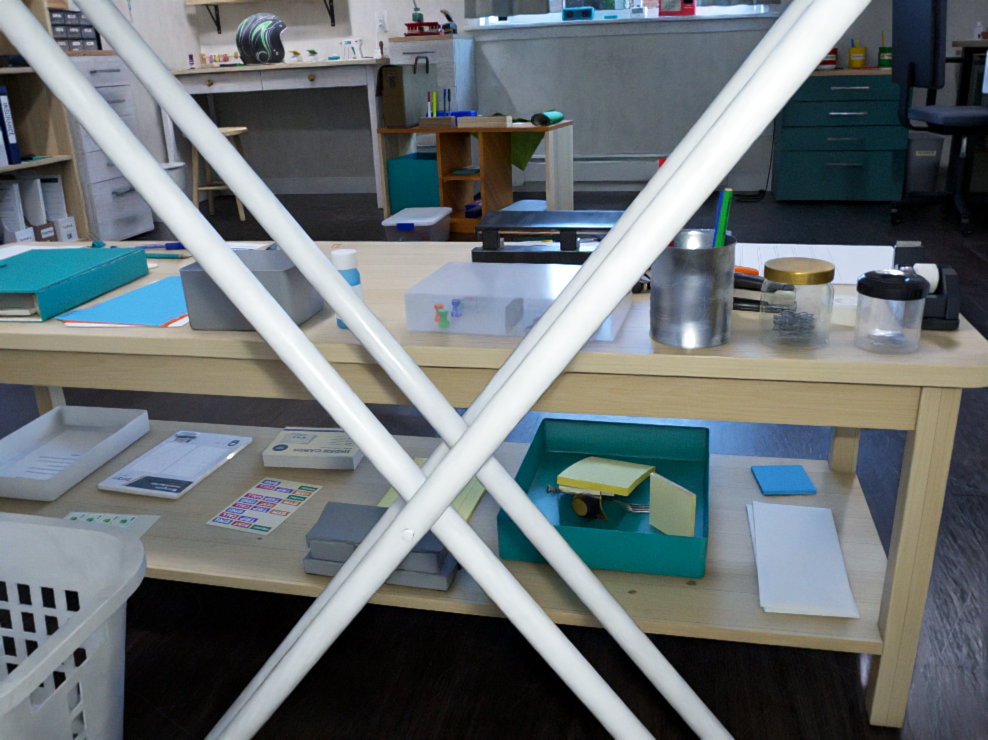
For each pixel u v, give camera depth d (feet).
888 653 2.906
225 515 3.935
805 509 3.728
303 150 16.335
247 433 4.822
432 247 4.242
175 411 6.215
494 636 3.643
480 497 3.979
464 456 1.661
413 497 1.751
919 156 12.966
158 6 14.714
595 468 3.981
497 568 1.869
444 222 12.224
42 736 2.474
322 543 3.386
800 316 2.639
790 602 3.103
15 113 11.437
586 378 2.820
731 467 4.187
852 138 12.767
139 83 14.322
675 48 14.218
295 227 2.037
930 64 10.221
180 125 1.986
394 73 11.705
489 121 11.508
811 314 2.688
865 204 13.101
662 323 2.680
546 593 3.269
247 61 14.405
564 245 3.693
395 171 12.341
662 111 14.623
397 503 2.341
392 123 11.974
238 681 3.428
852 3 1.241
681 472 4.145
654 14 14.446
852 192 13.169
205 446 4.620
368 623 3.762
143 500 4.108
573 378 2.830
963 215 10.608
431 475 1.721
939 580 3.866
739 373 2.575
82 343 3.089
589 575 2.195
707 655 3.464
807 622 3.026
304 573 3.463
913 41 10.604
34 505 4.096
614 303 1.497
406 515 1.749
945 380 2.442
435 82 12.661
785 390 2.682
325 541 3.386
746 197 14.094
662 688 2.242
